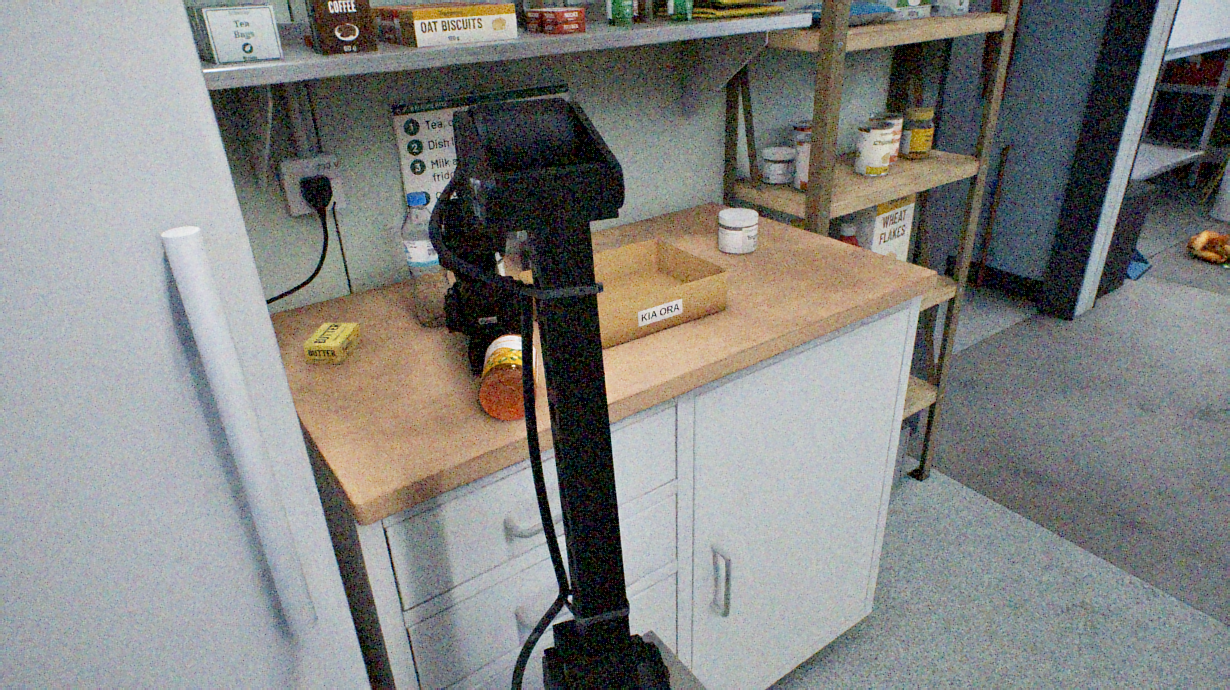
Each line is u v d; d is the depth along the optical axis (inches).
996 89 67.42
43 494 20.44
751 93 65.36
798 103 69.14
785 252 54.88
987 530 79.07
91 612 22.29
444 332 44.73
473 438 34.48
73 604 21.91
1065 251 119.92
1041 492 84.29
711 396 42.31
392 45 40.72
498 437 34.48
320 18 36.15
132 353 20.47
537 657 41.50
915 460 90.38
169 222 19.88
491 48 39.85
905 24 59.55
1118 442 92.27
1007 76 122.52
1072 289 120.74
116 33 17.88
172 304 20.62
